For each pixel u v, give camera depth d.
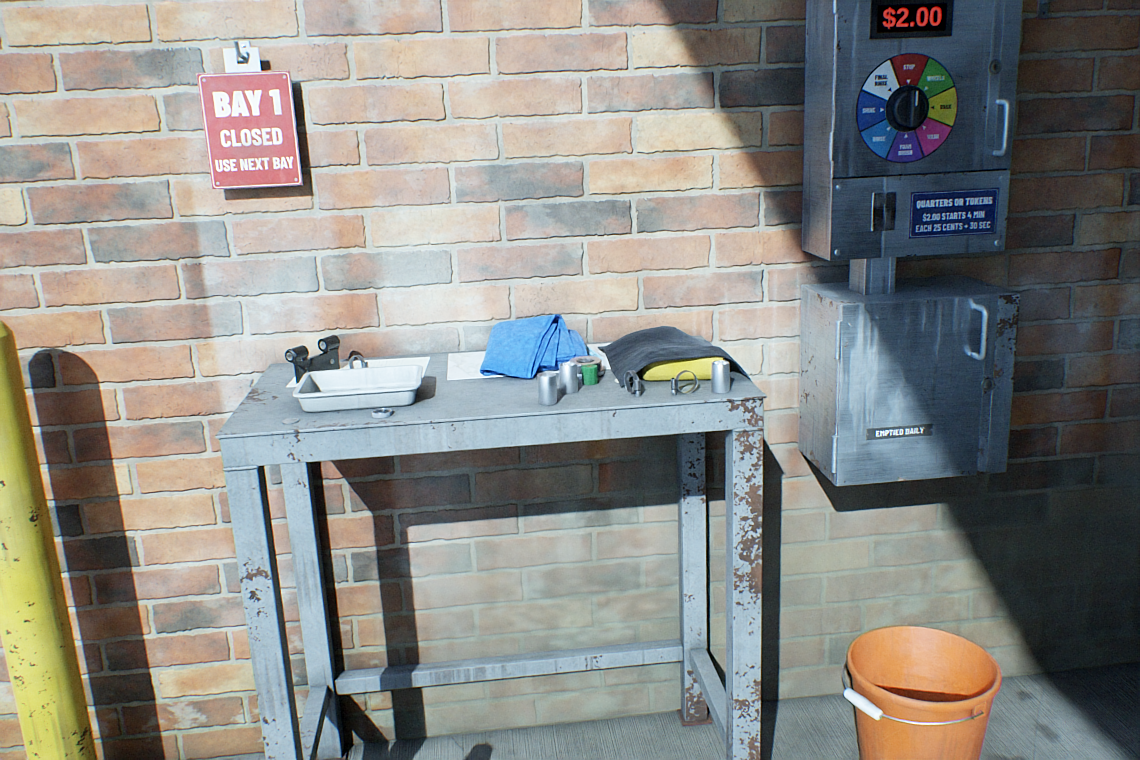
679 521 2.047
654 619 2.122
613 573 2.082
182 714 2.054
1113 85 1.932
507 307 1.910
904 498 2.115
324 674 2.012
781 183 1.908
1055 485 2.149
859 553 2.137
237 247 1.823
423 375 1.750
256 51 1.711
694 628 2.082
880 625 2.190
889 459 1.844
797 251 1.947
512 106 1.814
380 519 1.992
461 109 1.805
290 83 1.730
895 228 1.797
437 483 1.986
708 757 2.028
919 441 1.842
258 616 1.546
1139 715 2.103
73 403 1.863
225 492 1.941
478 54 1.784
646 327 1.952
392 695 2.098
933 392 1.819
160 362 1.861
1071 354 2.072
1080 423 2.117
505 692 2.126
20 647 1.749
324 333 1.882
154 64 1.727
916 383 1.811
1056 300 2.036
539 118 1.825
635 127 1.849
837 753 2.023
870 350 1.784
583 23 1.790
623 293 1.929
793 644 2.177
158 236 1.802
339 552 2.001
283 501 1.959
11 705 2.006
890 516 2.122
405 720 2.117
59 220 1.775
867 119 1.737
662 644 2.114
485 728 2.144
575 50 1.801
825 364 1.858
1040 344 2.058
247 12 1.722
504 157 1.836
